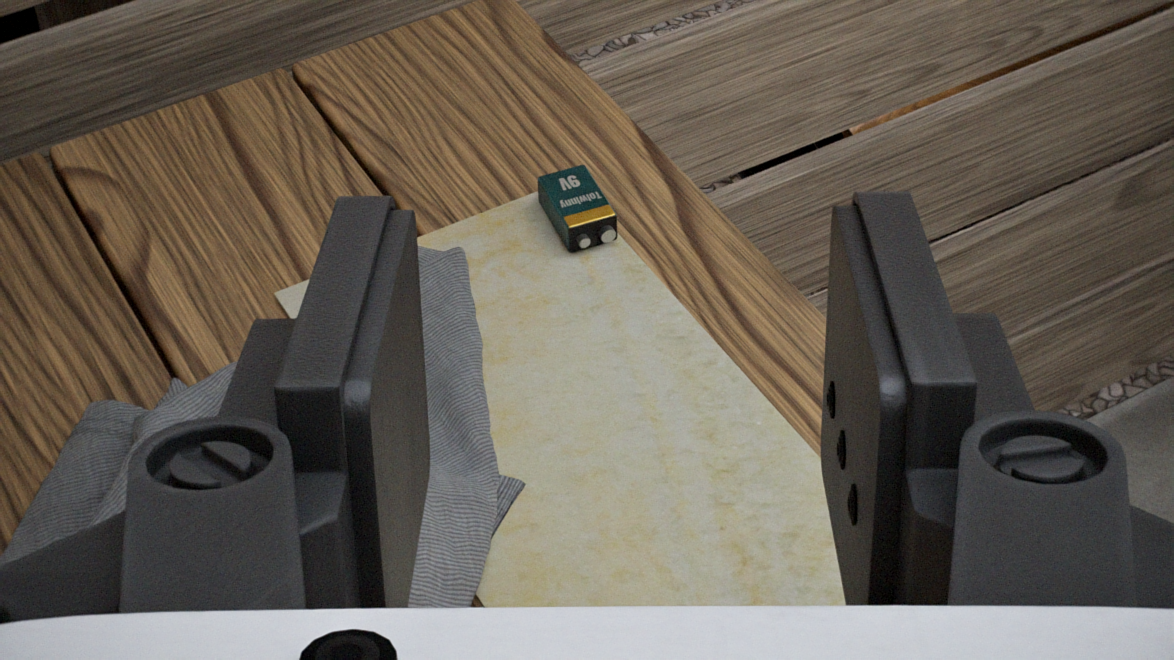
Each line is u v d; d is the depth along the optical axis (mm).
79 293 919
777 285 914
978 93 1546
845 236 169
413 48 1061
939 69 1484
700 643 105
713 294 910
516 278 917
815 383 865
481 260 927
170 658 105
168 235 949
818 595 774
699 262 927
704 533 799
